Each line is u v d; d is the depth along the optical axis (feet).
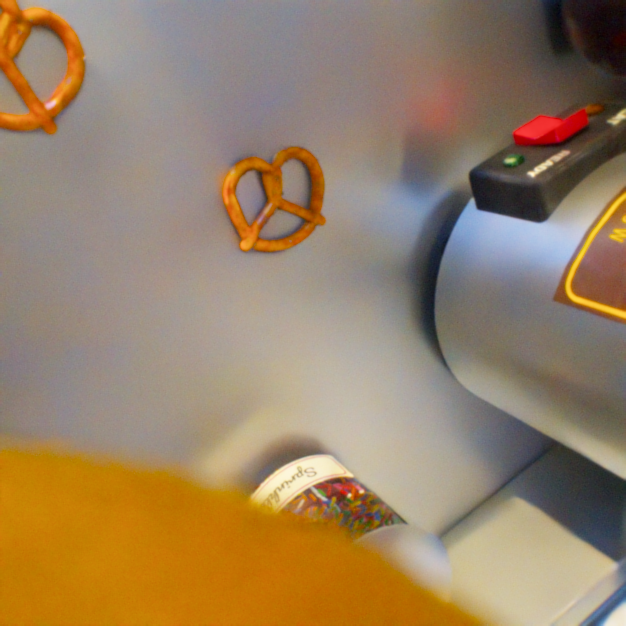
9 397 1.013
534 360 1.088
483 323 1.173
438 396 1.432
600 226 1.021
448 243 1.251
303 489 1.168
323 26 1.077
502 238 1.152
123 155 0.989
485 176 1.159
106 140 0.973
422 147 1.230
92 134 0.962
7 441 1.030
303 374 1.251
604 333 0.970
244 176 1.085
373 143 1.180
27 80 0.895
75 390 1.056
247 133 1.067
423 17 1.156
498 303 1.137
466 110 1.253
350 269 1.233
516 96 1.297
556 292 1.040
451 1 1.173
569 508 1.504
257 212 1.113
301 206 1.148
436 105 1.219
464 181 1.298
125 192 1.005
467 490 1.559
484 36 1.225
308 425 1.290
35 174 0.943
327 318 1.240
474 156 1.292
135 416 1.115
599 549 1.406
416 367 1.379
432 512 1.524
